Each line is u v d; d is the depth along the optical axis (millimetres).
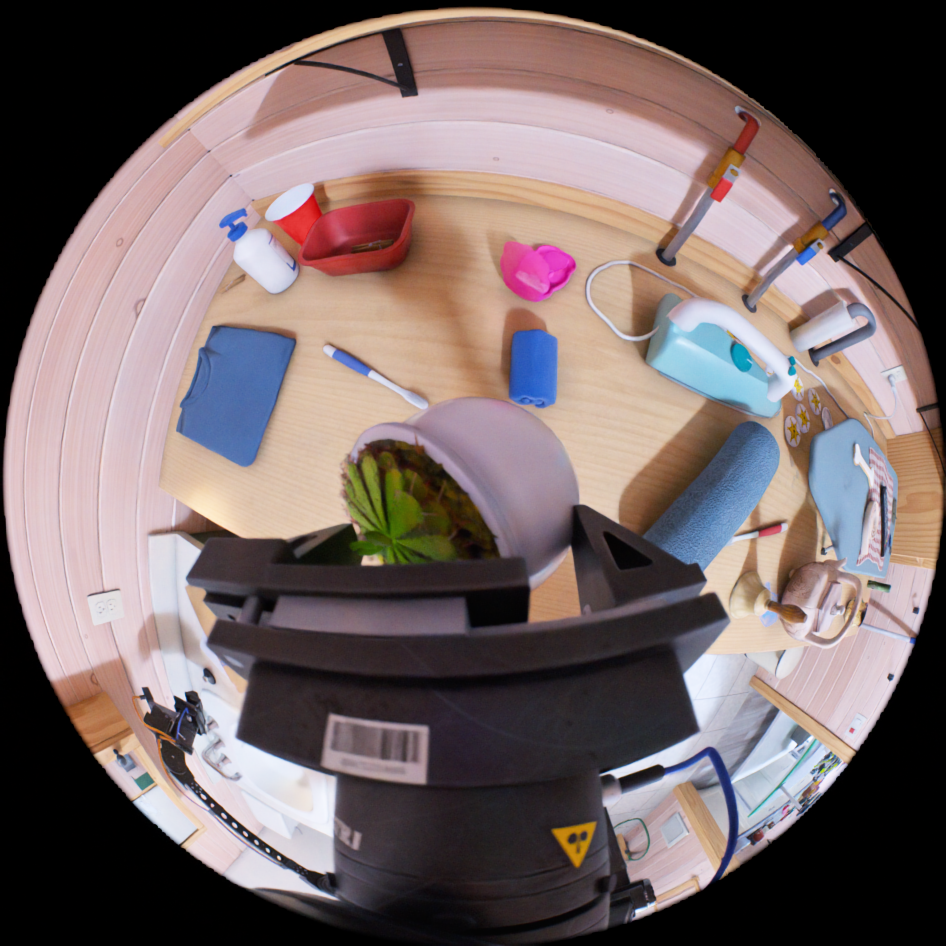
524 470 102
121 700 213
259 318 447
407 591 58
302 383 435
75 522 208
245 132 171
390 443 107
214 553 67
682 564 83
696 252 374
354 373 429
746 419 389
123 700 221
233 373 434
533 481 103
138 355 322
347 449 426
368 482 110
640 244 408
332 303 437
